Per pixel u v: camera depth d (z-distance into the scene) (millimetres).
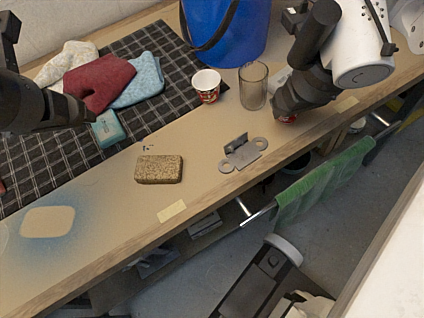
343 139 1306
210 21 596
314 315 460
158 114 660
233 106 649
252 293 1075
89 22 857
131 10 898
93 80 622
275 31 767
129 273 1119
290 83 454
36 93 366
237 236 1384
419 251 56
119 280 1110
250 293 1076
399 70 640
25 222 563
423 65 639
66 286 488
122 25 879
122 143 630
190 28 664
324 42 339
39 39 818
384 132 634
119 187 577
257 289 1080
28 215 570
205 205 532
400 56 662
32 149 655
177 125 641
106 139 609
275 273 1081
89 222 545
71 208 566
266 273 1095
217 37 573
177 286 1301
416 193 69
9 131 355
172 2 910
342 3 305
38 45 829
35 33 801
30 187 600
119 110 684
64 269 504
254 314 1038
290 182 1230
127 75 667
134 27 864
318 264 1272
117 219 540
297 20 424
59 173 609
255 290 1079
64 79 639
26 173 621
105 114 648
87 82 618
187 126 636
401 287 53
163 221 526
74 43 820
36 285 495
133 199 558
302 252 1307
